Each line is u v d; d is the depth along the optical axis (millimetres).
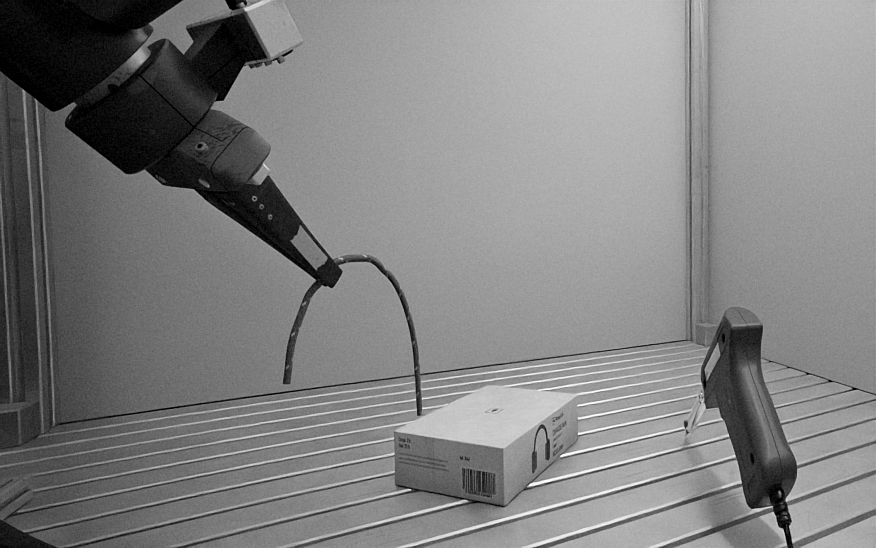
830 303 865
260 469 559
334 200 856
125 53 277
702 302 1184
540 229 1030
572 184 1059
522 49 1001
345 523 452
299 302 837
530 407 583
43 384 682
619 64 1102
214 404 777
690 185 1181
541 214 1030
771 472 396
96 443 643
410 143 910
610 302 1109
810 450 593
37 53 257
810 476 530
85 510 488
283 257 825
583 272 1077
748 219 1053
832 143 854
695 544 417
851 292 826
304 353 842
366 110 875
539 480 528
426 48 917
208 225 779
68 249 713
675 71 1170
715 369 490
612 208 1105
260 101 805
